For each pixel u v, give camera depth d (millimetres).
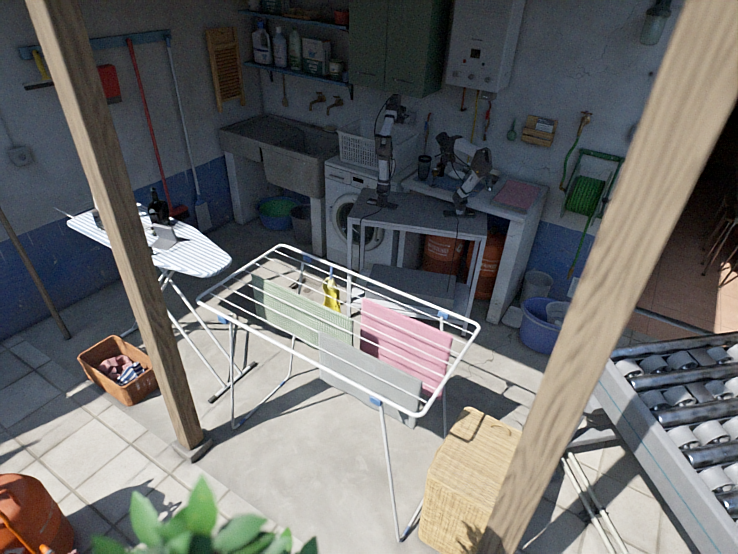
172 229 2269
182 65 3305
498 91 2790
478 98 3061
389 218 2767
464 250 3703
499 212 2766
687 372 1857
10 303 2865
